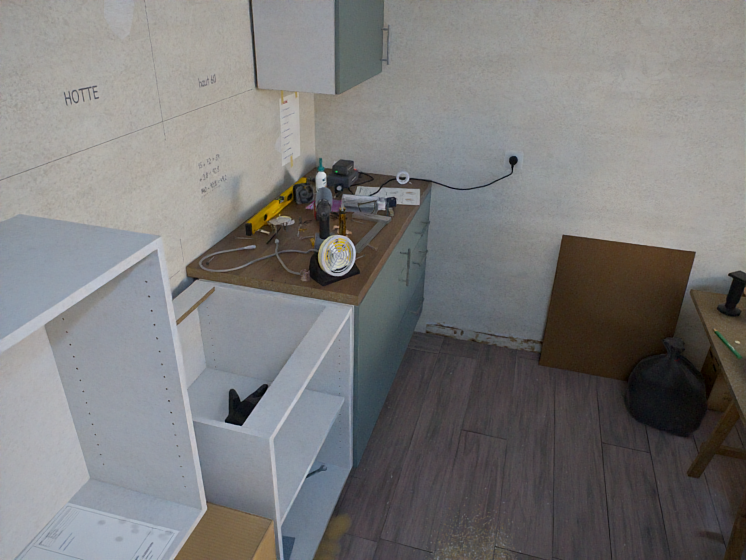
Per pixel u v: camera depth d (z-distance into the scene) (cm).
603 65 238.7
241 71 209.8
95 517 131.5
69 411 131.2
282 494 159.4
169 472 131.1
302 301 182.1
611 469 237.2
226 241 212.2
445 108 265.0
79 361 122.2
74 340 119.6
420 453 242.5
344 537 205.6
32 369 118.9
